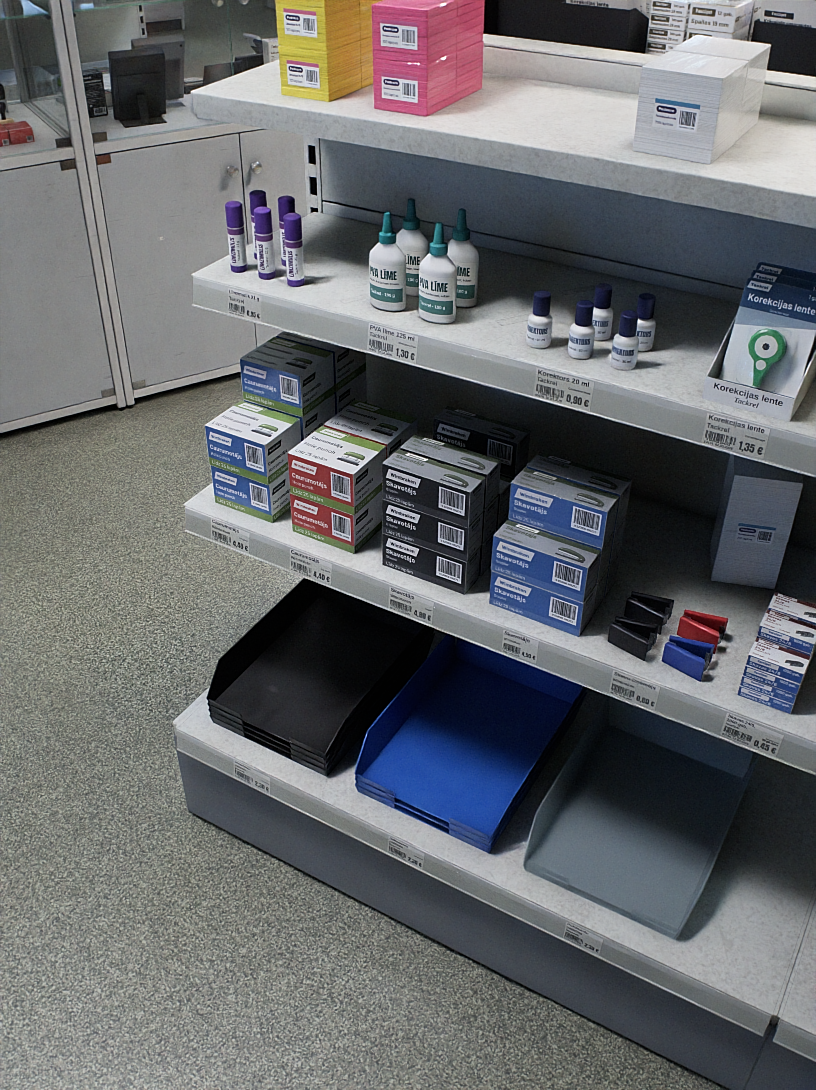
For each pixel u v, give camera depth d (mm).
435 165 1539
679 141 1112
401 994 1675
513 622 1410
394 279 1348
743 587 1473
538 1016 1645
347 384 1658
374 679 1836
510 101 1306
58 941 1745
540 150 1157
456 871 1584
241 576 2548
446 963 1720
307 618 1964
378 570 1500
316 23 1259
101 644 2347
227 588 2511
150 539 2668
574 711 1758
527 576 1379
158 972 1702
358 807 1670
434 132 1212
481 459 1415
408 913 1743
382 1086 1553
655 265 1445
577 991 1607
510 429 1480
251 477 1560
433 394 1766
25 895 1817
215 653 2326
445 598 1450
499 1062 1584
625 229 1440
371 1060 1586
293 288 1439
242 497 1596
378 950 1739
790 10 1342
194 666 2292
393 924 1779
